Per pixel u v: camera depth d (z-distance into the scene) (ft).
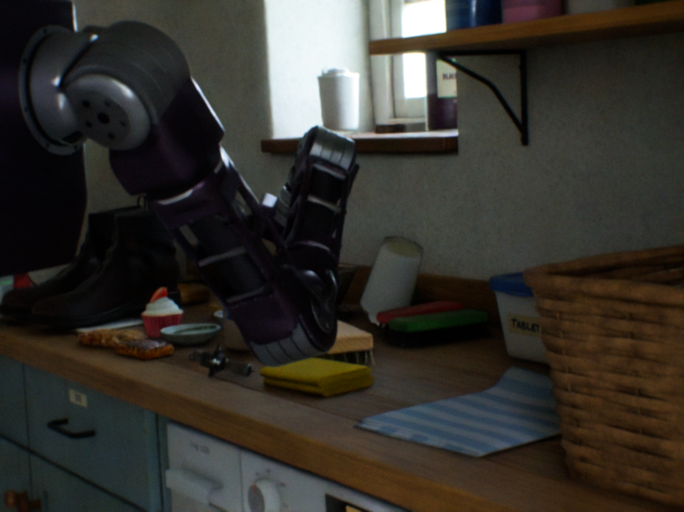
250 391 5.543
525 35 5.475
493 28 5.638
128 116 3.976
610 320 3.732
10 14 4.024
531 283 3.957
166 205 4.230
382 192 7.716
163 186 4.164
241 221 4.313
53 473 7.223
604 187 6.198
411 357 6.128
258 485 5.306
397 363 6.005
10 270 4.178
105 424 6.535
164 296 7.044
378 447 4.525
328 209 5.174
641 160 5.987
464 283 7.051
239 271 4.446
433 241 7.350
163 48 4.071
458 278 7.116
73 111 4.054
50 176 4.204
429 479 4.116
